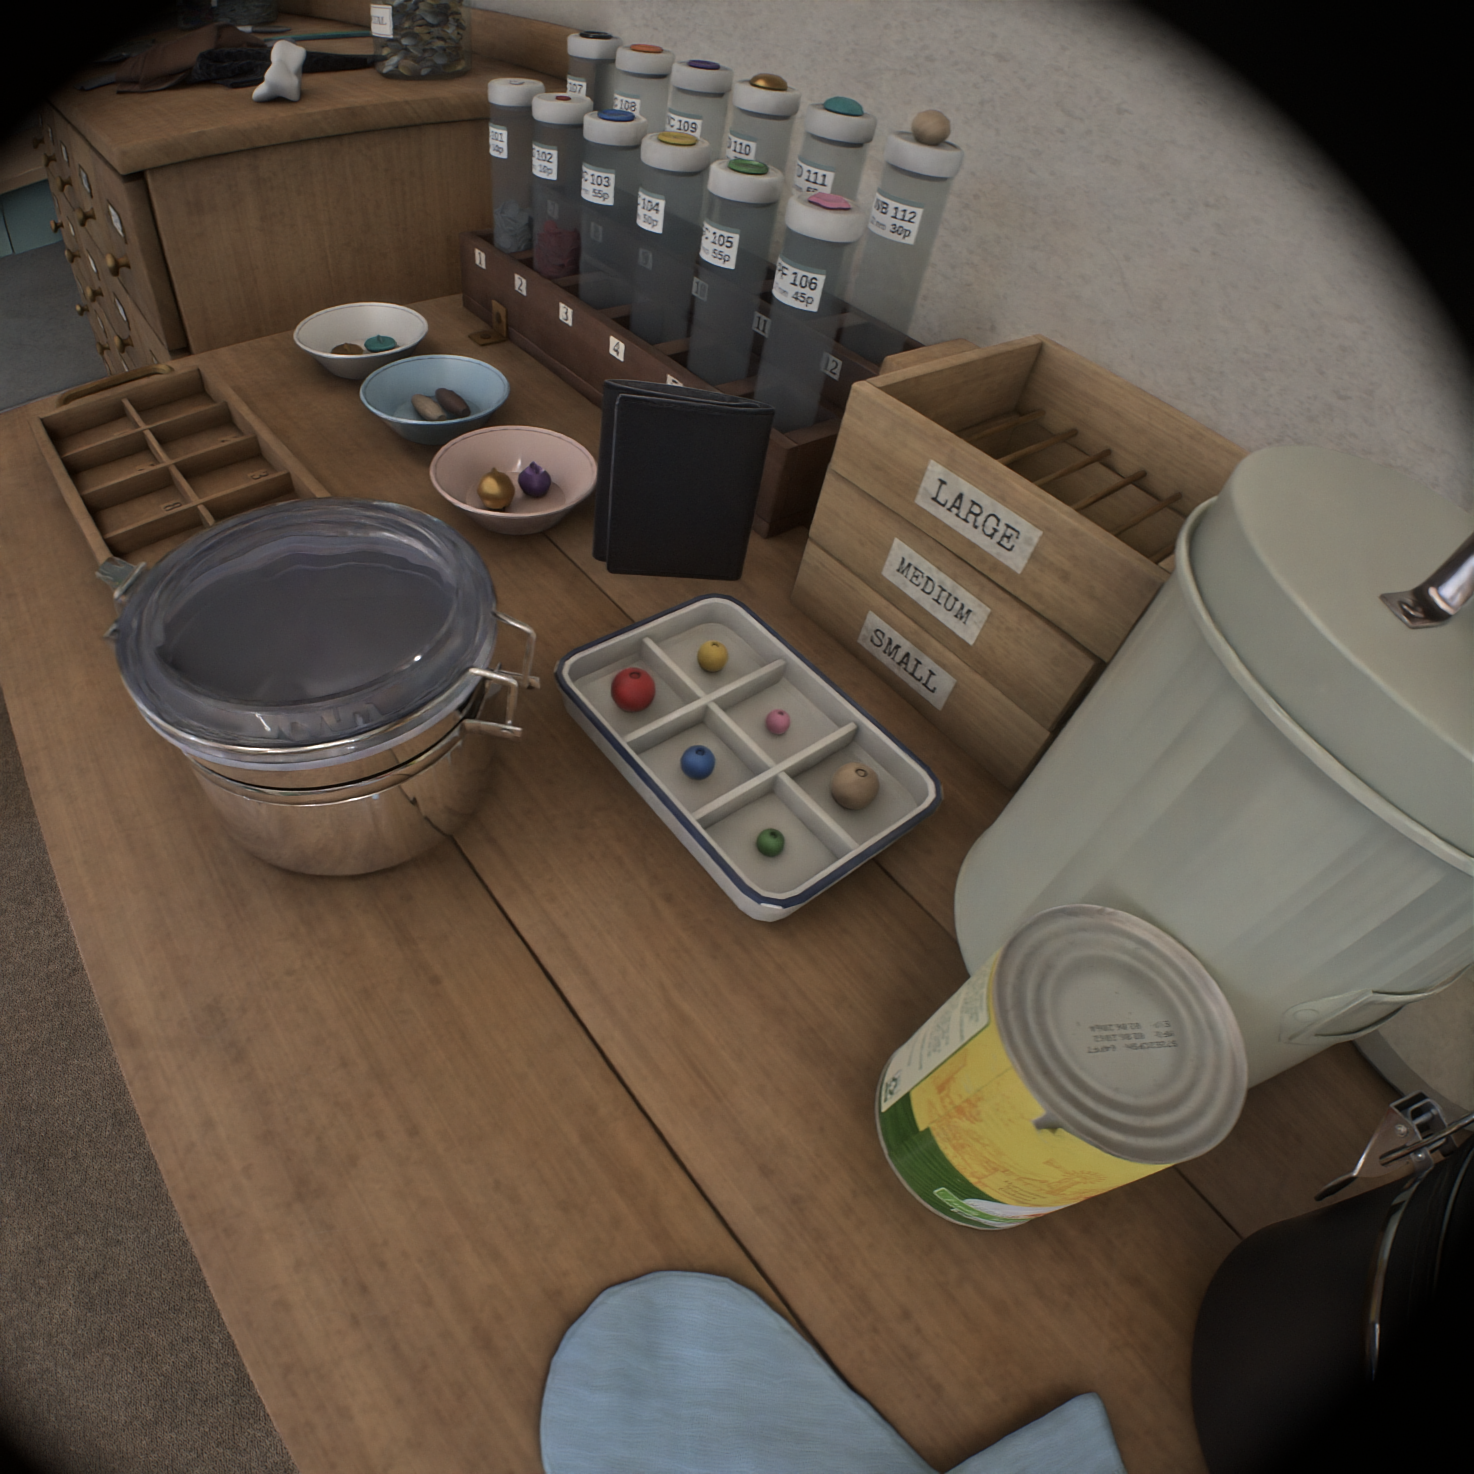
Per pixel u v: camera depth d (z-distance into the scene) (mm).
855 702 385
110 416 507
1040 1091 198
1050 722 352
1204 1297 254
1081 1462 217
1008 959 220
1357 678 160
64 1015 1038
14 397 1742
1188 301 403
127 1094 988
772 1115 286
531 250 604
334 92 595
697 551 450
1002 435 459
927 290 529
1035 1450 218
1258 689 181
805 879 343
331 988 298
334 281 666
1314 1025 220
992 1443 226
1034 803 291
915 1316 249
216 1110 266
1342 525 195
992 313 500
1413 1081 299
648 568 459
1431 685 157
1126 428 407
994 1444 220
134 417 491
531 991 305
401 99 583
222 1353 828
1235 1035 211
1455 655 166
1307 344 364
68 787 338
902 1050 285
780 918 332
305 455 508
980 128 444
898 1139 269
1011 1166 219
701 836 329
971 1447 225
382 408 528
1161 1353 244
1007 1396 235
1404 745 156
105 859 319
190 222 563
